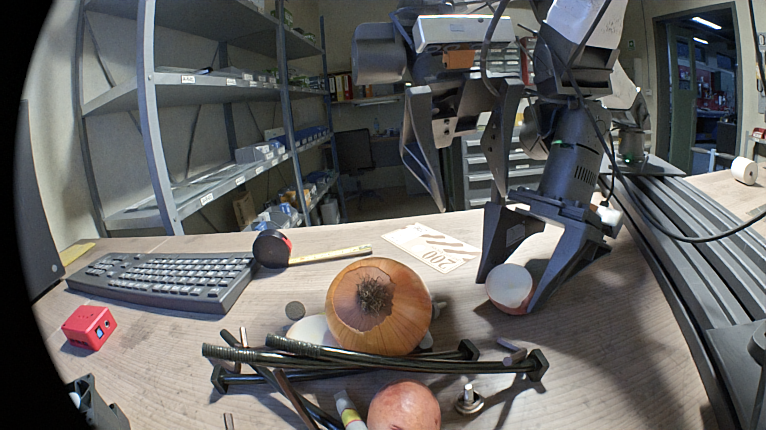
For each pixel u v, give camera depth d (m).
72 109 0.385
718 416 0.085
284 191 1.762
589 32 0.192
